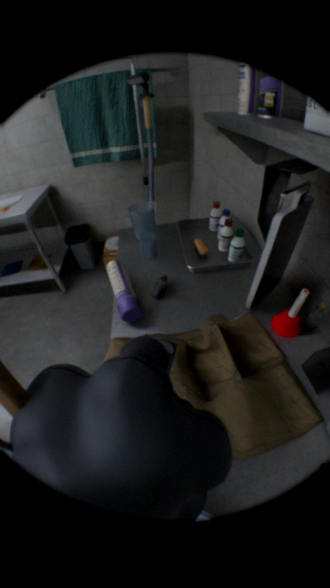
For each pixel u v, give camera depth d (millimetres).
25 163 1614
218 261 779
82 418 69
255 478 333
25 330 1676
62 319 1746
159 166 1839
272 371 474
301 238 588
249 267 751
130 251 859
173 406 74
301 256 601
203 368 489
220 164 1124
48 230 2106
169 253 835
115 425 63
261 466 347
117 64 1219
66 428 66
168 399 75
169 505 53
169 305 643
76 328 1675
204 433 73
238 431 349
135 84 842
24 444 60
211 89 1017
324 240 499
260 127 342
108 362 83
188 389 413
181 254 827
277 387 445
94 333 1634
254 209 842
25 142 1495
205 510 299
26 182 1729
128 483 52
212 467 67
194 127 1493
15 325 1716
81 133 1308
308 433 377
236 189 980
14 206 1457
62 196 1887
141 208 2104
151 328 587
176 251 843
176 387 412
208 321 507
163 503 52
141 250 860
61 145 1579
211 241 876
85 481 51
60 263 1951
